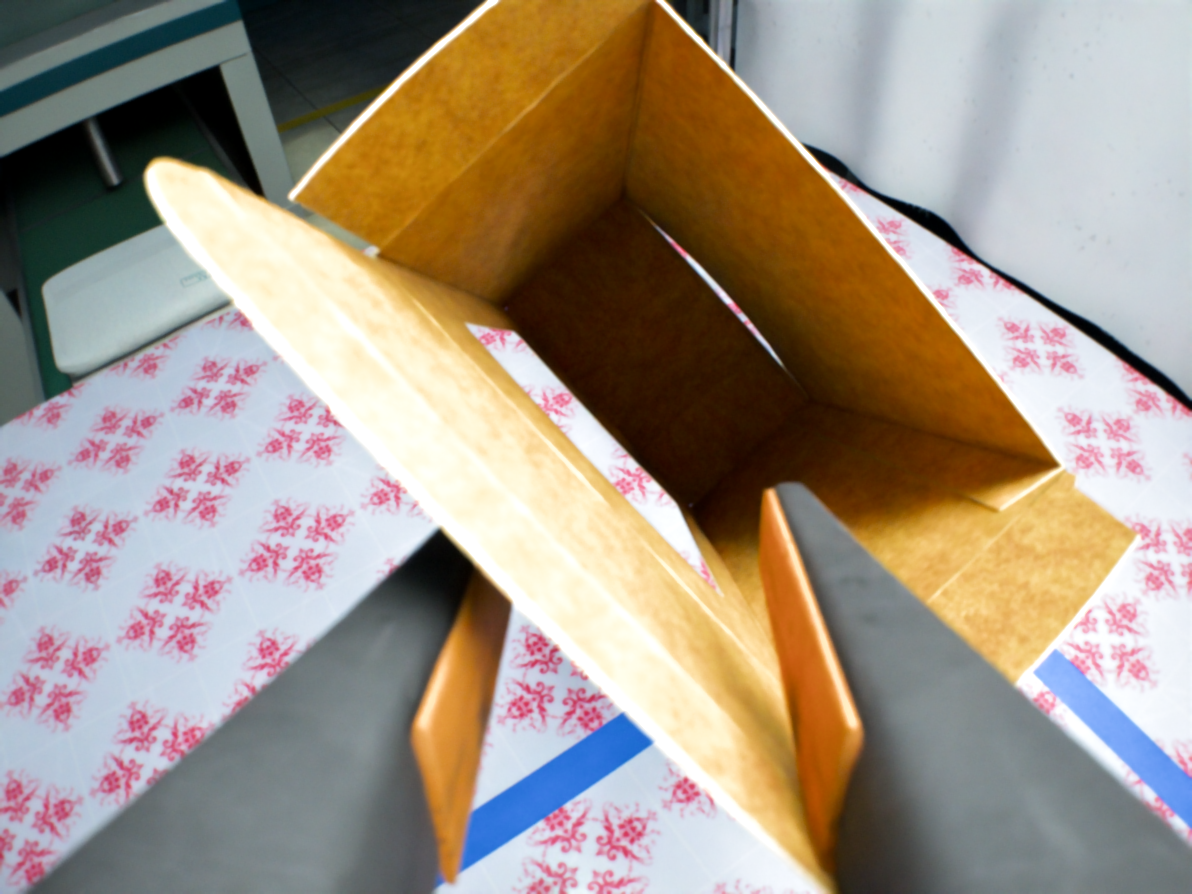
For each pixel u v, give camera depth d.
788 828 0.061
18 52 1.173
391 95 0.094
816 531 0.082
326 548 0.607
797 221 0.159
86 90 1.149
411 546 0.605
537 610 0.054
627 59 0.146
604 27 0.121
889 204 1.041
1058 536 0.119
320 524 0.622
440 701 0.060
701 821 0.465
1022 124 0.678
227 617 0.570
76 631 0.565
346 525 0.620
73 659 0.549
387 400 0.062
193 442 0.685
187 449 0.680
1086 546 0.111
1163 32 0.530
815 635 0.066
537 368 0.720
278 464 0.664
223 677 0.539
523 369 0.721
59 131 1.696
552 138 0.156
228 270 0.054
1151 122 0.580
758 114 0.129
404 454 0.056
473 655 0.071
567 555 0.070
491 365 0.151
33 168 1.586
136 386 0.736
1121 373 0.683
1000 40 0.669
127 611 0.576
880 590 0.070
